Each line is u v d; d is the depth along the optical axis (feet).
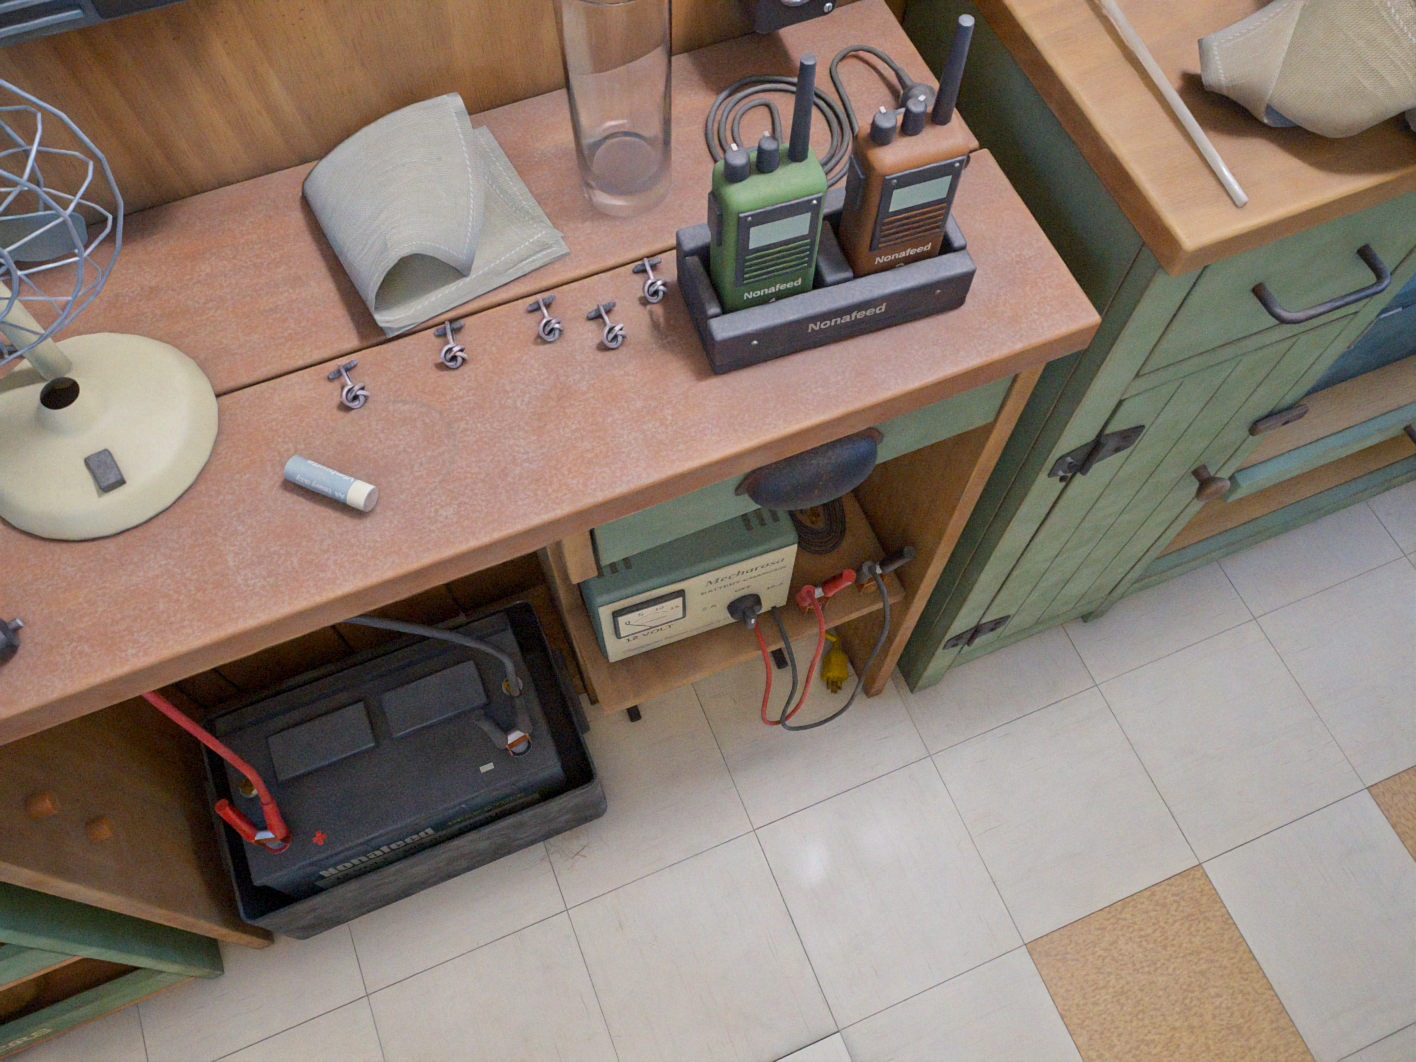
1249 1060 4.058
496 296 2.214
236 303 2.200
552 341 2.172
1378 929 4.250
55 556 1.973
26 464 1.955
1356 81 1.997
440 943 4.187
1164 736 4.547
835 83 2.447
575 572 2.453
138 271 2.228
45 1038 3.899
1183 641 4.716
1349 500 4.699
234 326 2.177
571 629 3.607
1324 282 2.535
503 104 2.429
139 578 1.958
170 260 2.240
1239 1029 4.100
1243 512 4.604
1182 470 3.368
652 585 3.118
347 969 4.147
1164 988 4.154
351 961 4.158
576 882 4.283
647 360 2.157
